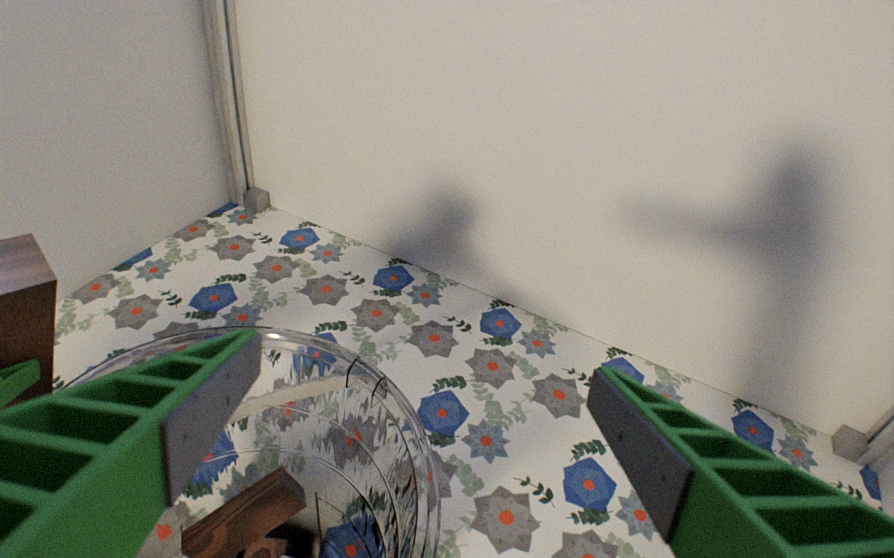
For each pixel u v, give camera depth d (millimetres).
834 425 725
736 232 647
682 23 545
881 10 442
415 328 816
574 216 744
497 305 889
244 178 1000
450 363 766
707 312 729
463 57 688
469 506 591
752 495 71
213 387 78
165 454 63
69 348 686
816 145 546
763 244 638
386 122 804
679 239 689
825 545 52
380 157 848
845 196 558
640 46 580
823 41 487
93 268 795
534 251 810
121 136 755
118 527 53
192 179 926
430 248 909
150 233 881
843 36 475
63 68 626
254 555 480
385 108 791
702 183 634
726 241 659
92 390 67
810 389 714
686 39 552
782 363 714
